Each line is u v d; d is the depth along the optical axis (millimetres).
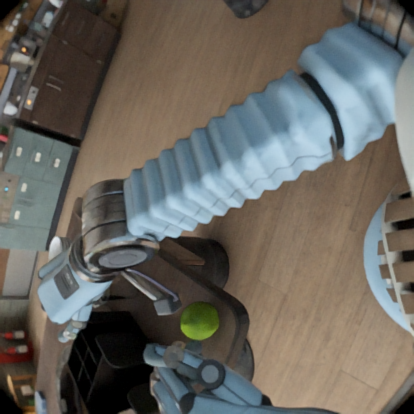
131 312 520
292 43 1229
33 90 2515
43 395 836
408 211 242
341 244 911
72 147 3042
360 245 865
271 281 1071
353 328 821
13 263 3431
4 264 3340
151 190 182
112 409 407
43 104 2632
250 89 1366
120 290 481
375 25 121
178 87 1861
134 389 334
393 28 109
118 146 2358
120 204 204
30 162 2703
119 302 559
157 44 2275
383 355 736
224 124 172
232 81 1476
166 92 1965
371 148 897
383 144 869
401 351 702
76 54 2720
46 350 853
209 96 1593
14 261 3437
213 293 386
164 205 177
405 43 106
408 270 256
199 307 341
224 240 1286
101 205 203
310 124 140
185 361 192
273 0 1376
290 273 1022
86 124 3103
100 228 192
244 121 162
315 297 935
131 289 501
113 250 194
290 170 170
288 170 169
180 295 432
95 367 435
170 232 207
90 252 190
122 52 2883
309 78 146
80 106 2930
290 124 145
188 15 2009
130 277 265
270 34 1343
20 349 3102
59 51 2581
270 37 1339
